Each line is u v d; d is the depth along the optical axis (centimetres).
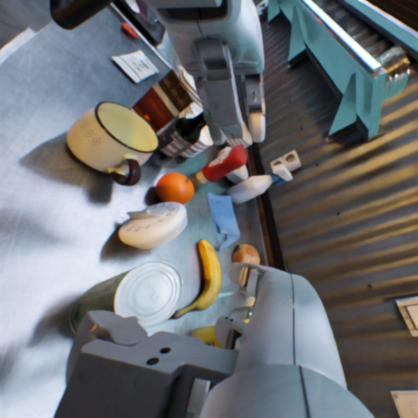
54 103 25.4
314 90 79.5
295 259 56.5
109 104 24.7
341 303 46.4
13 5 90.0
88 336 6.7
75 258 21.4
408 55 61.9
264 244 61.8
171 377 5.1
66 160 24.2
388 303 41.8
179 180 34.0
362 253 47.2
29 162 20.9
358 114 59.0
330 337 6.0
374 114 46.7
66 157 24.3
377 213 50.0
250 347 5.2
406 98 57.8
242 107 102.5
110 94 34.2
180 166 44.5
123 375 5.1
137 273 18.8
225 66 14.0
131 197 30.3
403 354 36.8
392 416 35.6
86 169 25.9
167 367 5.3
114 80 36.2
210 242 43.9
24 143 21.1
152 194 34.2
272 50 109.4
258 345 5.1
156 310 19.1
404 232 45.5
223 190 59.2
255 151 82.9
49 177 22.0
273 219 64.4
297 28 80.6
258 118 21.2
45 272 18.9
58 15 5.3
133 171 25.4
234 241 53.7
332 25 50.2
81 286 21.0
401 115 56.5
